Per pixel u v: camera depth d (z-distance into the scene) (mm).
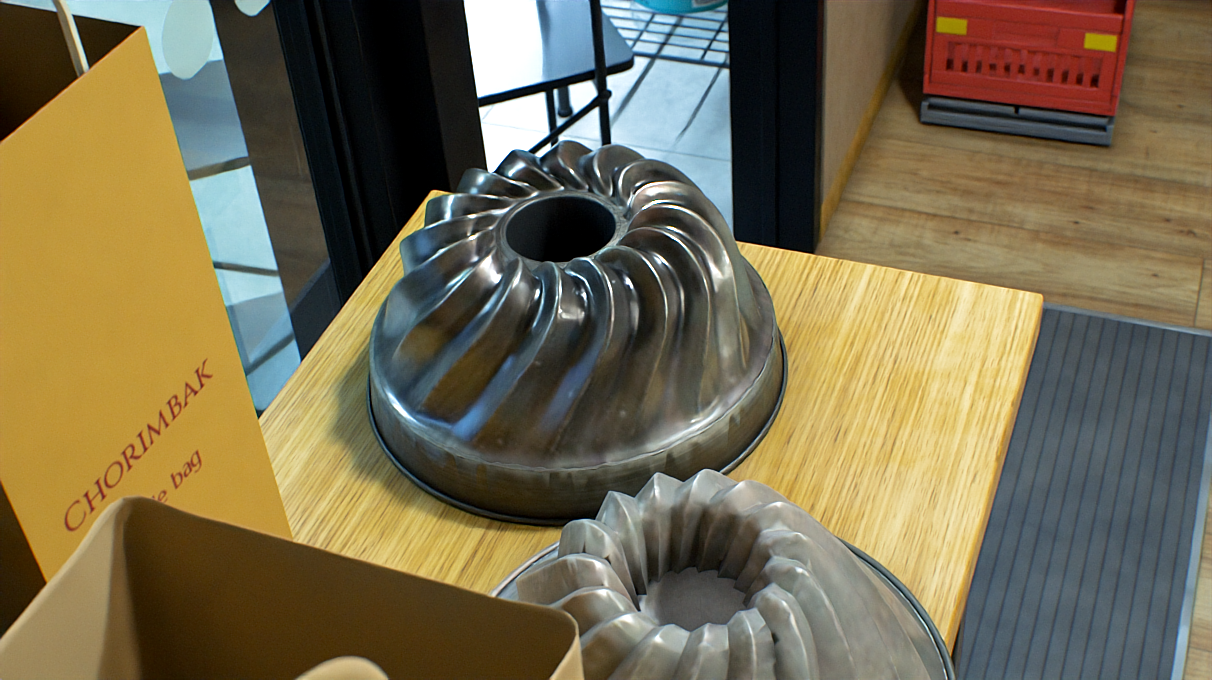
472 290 812
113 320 567
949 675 736
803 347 919
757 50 2170
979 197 2446
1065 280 2285
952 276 2309
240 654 503
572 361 802
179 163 582
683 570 721
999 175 2485
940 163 2520
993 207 2425
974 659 1796
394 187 1125
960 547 798
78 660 464
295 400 916
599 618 661
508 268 822
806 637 655
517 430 816
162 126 568
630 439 815
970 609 1850
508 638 439
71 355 550
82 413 562
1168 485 1971
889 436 860
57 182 524
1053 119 2524
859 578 710
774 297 954
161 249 583
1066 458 2018
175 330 602
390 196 1122
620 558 688
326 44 1045
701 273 821
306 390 922
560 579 684
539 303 804
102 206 548
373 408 896
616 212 857
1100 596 1850
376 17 1054
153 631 500
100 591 468
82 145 531
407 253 863
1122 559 1888
